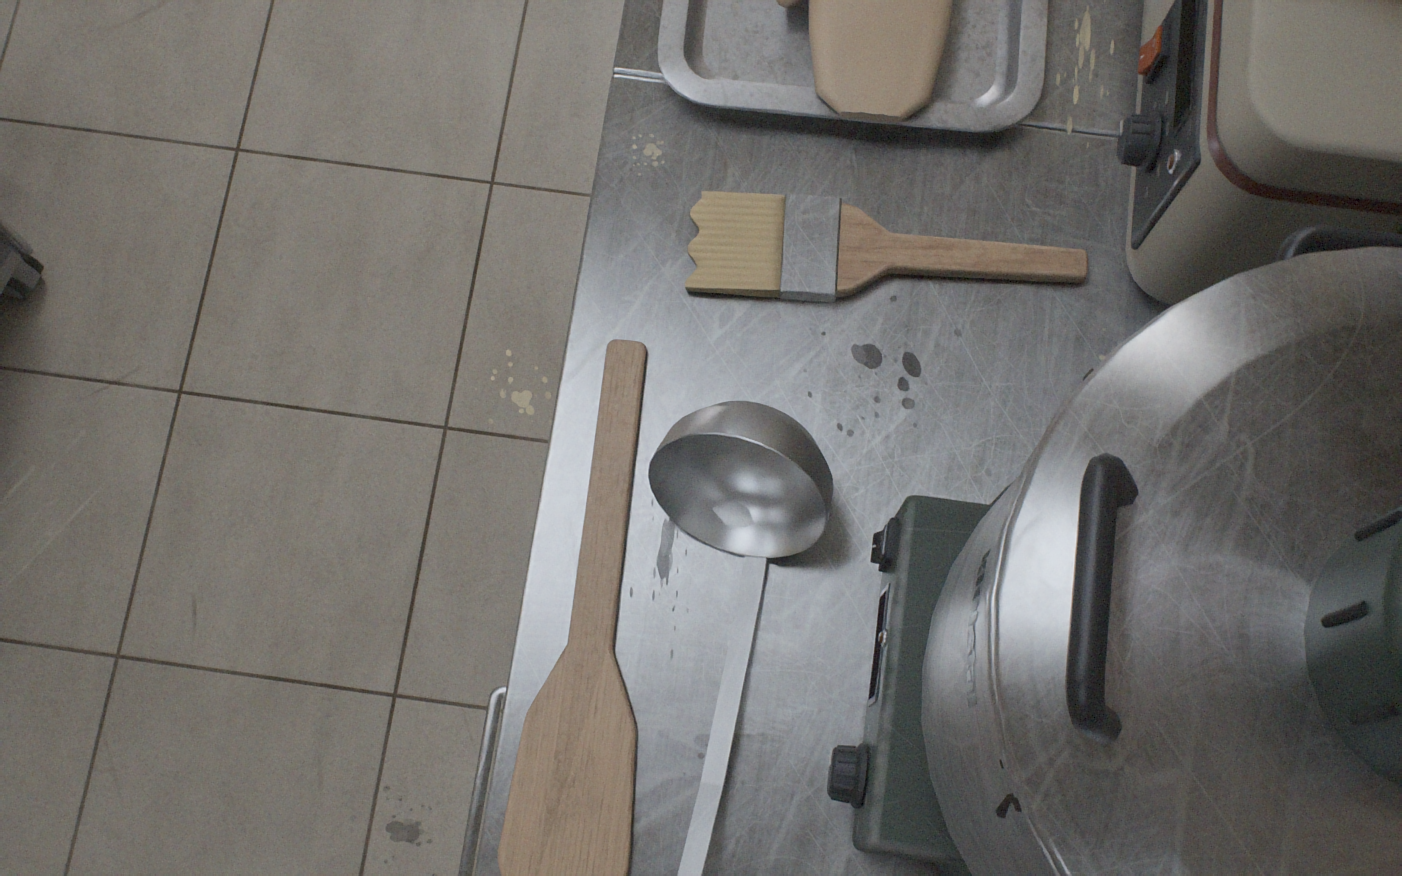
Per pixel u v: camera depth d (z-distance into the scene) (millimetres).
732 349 893
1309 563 538
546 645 849
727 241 898
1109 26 947
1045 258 895
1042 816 526
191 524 1762
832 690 843
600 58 1914
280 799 1684
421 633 1730
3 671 1719
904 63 902
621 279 904
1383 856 513
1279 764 521
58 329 1822
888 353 892
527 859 813
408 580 1746
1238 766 521
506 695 842
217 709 1708
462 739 1701
